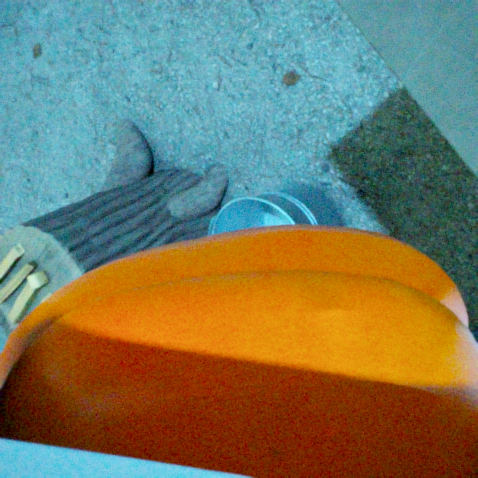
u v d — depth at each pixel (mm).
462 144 440
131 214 1652
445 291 122
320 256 115
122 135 1882
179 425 85
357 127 1523
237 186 1766
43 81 2046
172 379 85
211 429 85
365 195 1568
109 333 89
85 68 1931
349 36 1464
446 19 420
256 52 1605
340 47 1484
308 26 1510
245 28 1600
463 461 92
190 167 1834
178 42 1721
